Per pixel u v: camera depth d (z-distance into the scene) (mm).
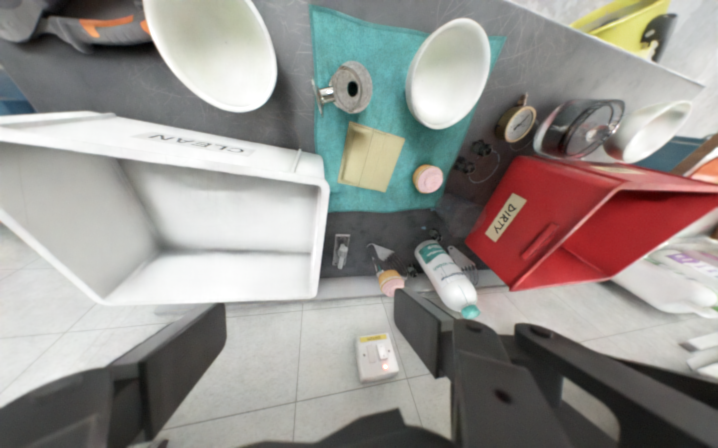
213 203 369
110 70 241
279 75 274
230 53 244
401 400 385
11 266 484
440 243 594
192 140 255
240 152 259
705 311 605
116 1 210
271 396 359
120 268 319
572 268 556
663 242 453
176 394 52
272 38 250
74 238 254
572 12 968
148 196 339
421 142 376
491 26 285
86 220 266
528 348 52
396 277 428
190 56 224
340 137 342
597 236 562
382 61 286
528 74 336
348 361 428
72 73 236
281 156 288
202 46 230
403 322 88
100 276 289
